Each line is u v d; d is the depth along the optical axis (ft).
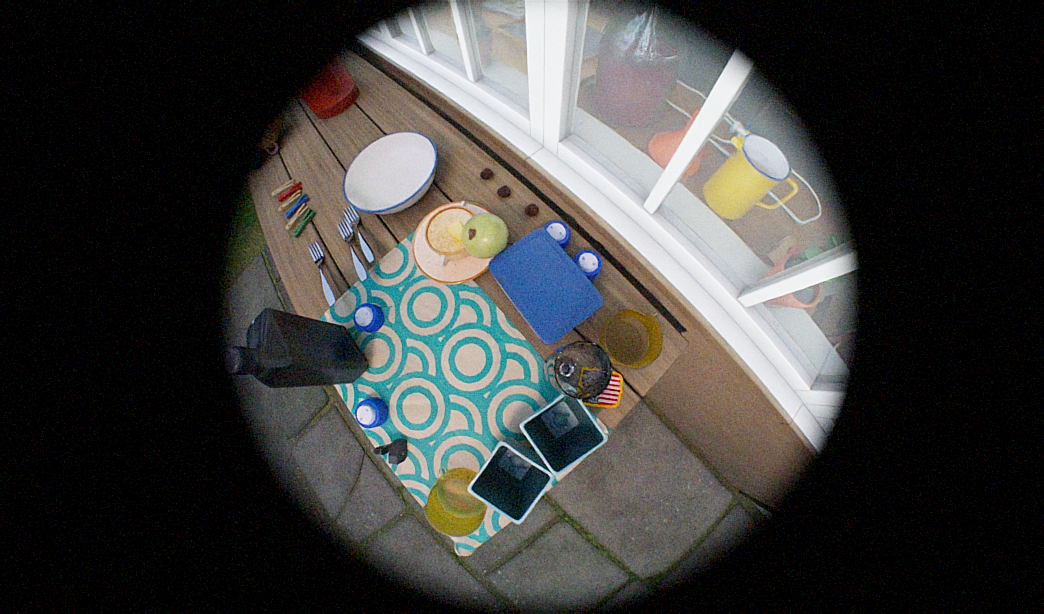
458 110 1.788
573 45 0.953
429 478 1.264
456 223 1.429
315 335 1.112
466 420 1.346
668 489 3.458
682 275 1.437
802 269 0.859
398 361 1.422
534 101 1.366
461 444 1.314
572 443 1.215
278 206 1.719
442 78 1.892
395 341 1.449
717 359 1.529
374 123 1.985
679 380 2.315
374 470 3.543
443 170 1.743
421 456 1.294
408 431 1.327
